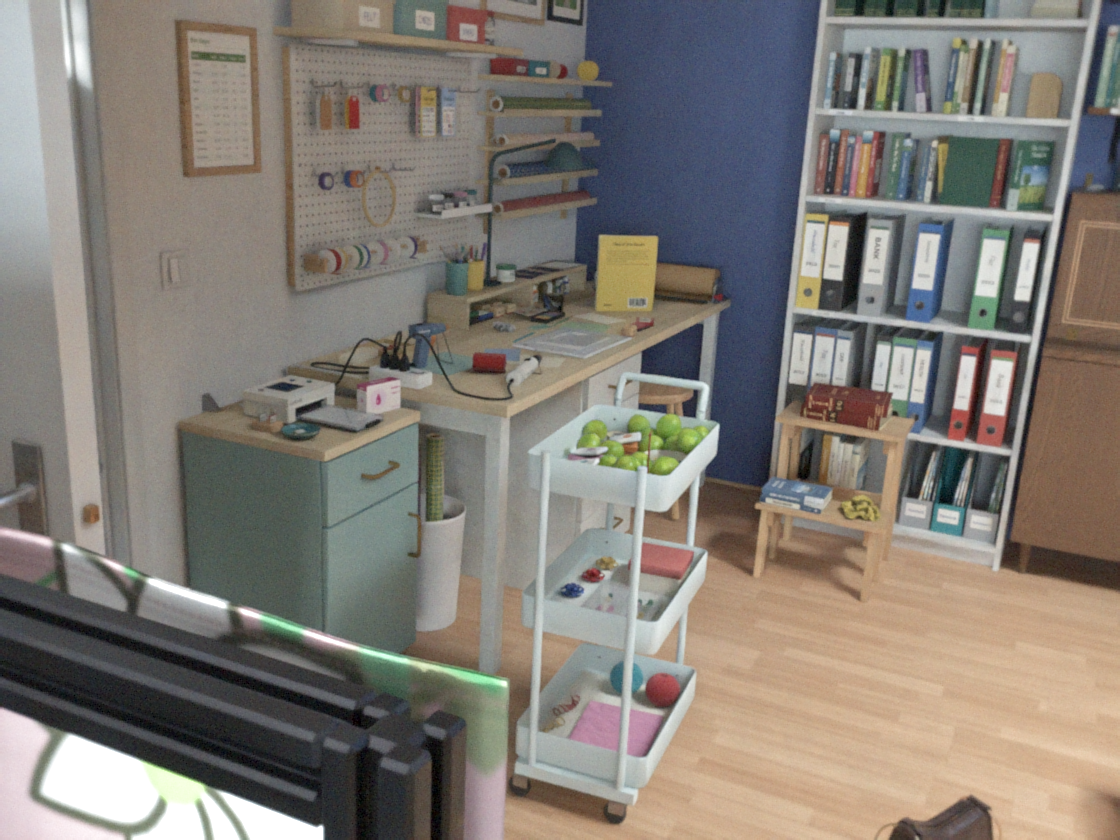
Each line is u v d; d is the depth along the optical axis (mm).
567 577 2572
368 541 2655
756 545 3852
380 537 2701
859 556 3803
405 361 2801
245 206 2715
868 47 3626
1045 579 3695
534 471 2227
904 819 2141
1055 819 2453
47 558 279
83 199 2336
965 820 2171
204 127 2537
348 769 198
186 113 2471
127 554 2554
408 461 2760
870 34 3807
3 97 1138
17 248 1183
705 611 3342
